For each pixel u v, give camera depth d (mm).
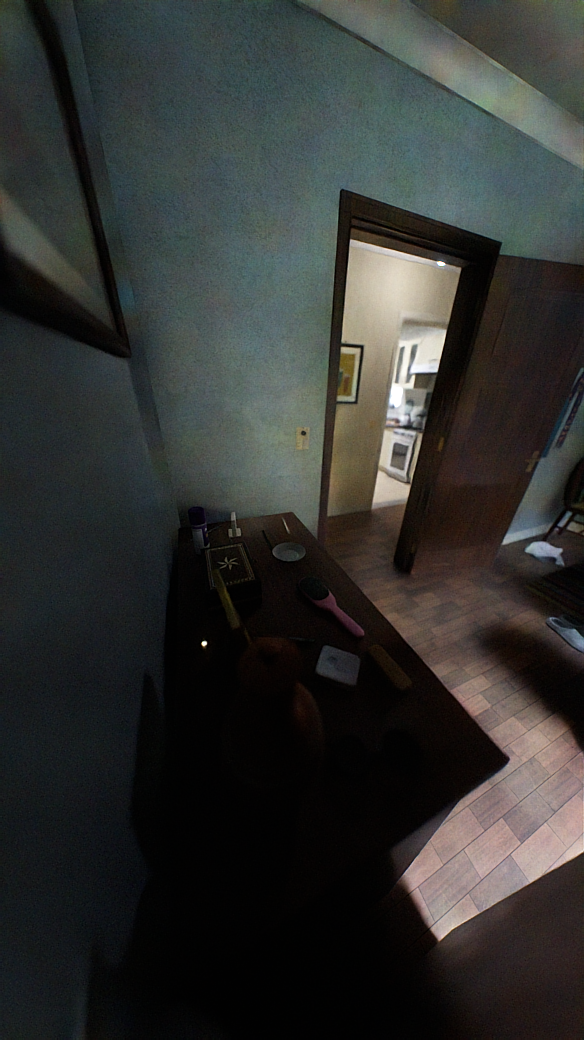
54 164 323
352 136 997
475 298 1477
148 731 364
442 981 383
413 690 483
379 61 939
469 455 1854
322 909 423
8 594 155
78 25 702
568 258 1590
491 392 1674
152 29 745
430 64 979
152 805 334
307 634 588
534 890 434
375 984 708
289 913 275
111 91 763
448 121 1087
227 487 1405
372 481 3352
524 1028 166
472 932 513
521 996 199
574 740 1222
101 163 729
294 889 288
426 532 2107
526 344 1576
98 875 199
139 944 244
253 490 1469
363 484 3334
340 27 869
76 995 158
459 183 1200
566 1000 159
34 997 131
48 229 274
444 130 1095
